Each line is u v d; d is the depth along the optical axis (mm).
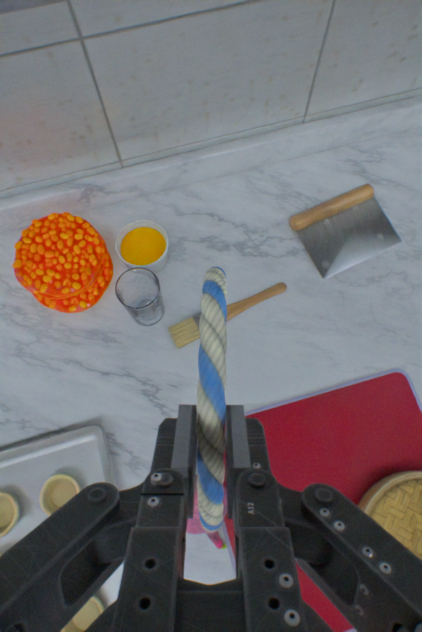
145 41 494
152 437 609
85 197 683
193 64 541
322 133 703
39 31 451
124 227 656
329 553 123
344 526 113
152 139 641
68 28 457
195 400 624
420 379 631
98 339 651
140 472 595
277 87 615
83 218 713
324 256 685
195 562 562
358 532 111
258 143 684
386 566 102
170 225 708
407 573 101
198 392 160
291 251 693
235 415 158
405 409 614
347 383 626
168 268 685
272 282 677
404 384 625
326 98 664
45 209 682
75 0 434
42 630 105
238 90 600
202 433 160
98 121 581
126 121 595
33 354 645
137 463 598
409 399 619
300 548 123
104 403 623
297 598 90
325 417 612
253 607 88
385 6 543
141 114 591
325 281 678
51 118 555
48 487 573
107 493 122
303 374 634
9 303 669
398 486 551
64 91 524
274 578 94
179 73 547
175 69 540
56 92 523
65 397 626
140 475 594
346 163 743
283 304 666
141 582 93
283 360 640
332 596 118
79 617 538
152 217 713
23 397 626
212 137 673
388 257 689
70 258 620
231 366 638
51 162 625
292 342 648
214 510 178
